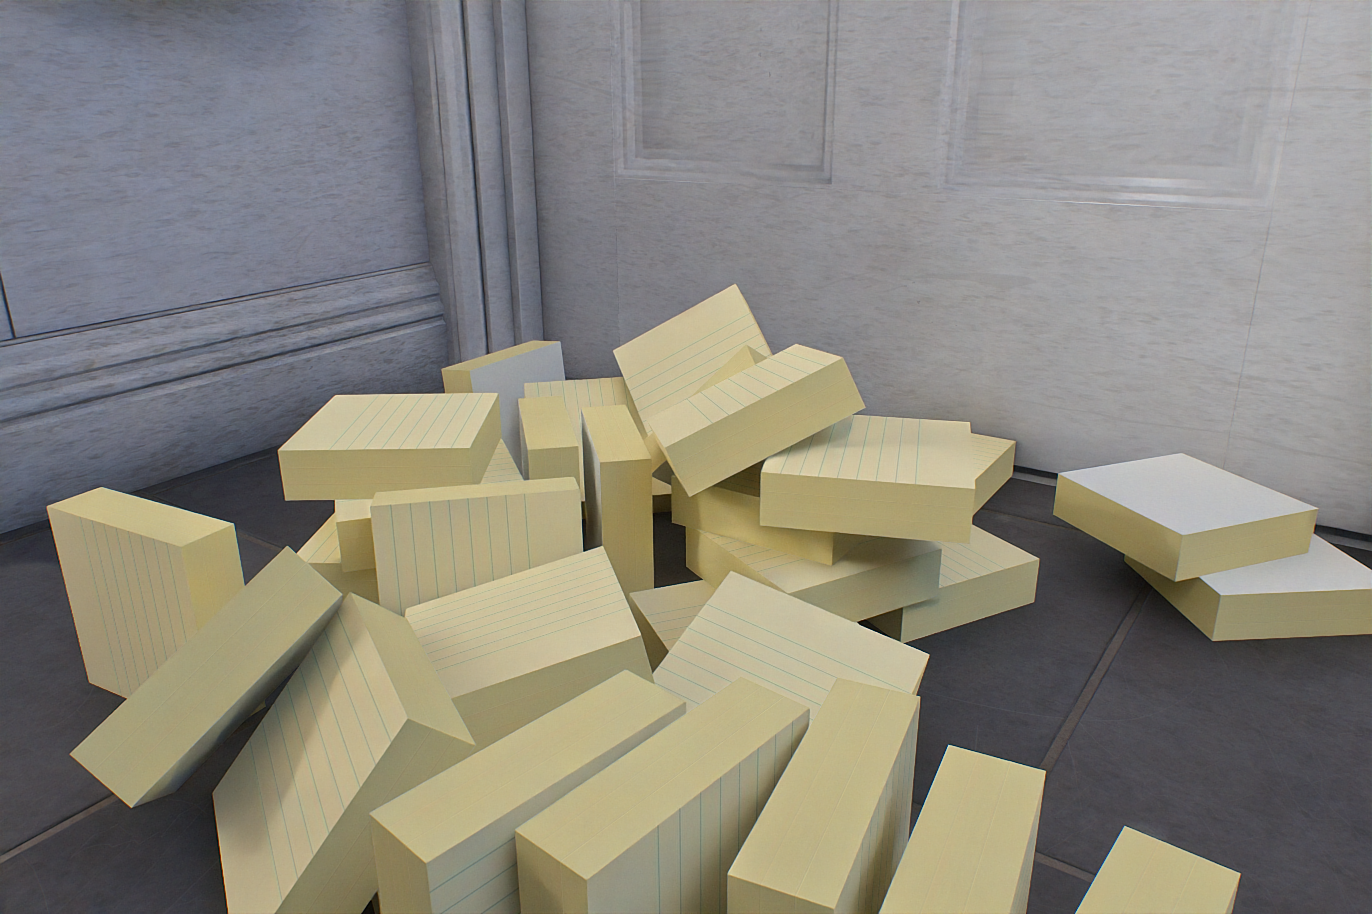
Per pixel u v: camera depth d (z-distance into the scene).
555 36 0.939
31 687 0.533
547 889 0.276
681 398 0.709
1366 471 0.661
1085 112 0.700
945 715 0.500
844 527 0.497
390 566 0.496
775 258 0.871
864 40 0.772
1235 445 0.702
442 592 0.503
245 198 0.837
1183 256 0.687
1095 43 0.684
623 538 0.569
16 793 0.452
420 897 0.276
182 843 0.421
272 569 0.392
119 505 0.501
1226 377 0.693
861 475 0.492
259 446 0.874
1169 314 0.703
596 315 1.007
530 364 0.774
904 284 0.809
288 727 0.401
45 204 0.715
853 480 0.487
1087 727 0.489
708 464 0.514
